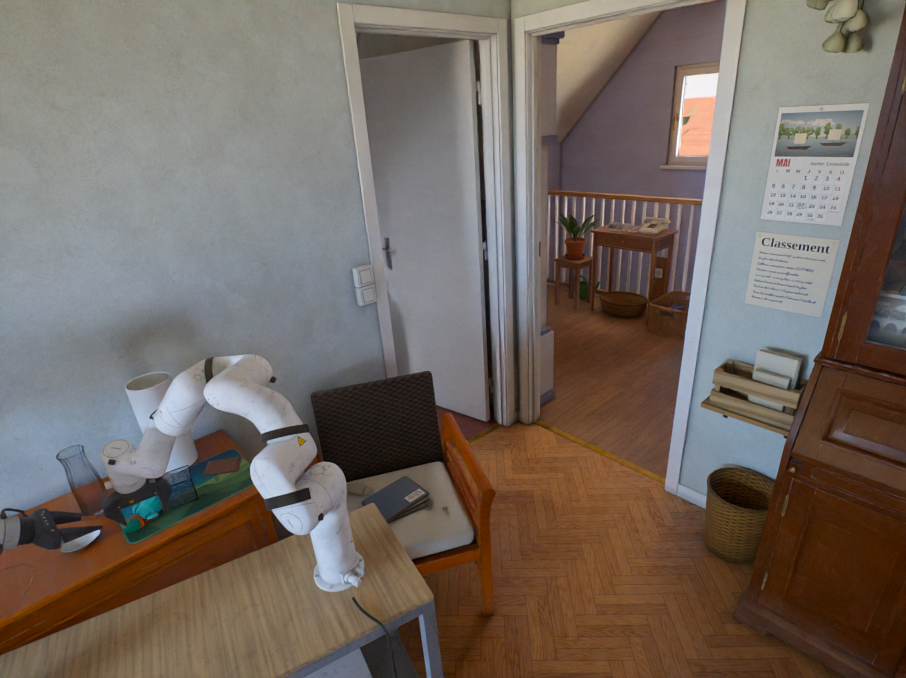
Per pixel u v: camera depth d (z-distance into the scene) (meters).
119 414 1.586
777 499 1.554
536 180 2.479
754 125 1.680
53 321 1.407
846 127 1.501
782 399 1.762
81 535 1.233
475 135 2.422
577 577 2.009
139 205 1.475
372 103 2.700
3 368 1.358
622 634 1.774
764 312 1.848
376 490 1.910
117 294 1.497
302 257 1.866
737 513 1.895
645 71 4.913
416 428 2.047
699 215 4.979
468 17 2.066
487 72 2.283
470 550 1.735
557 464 2.668
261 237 1.744
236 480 1.538
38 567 1.264
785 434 1.781
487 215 2.589
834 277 1.650
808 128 1.571
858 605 1.469
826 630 1.566
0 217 1.274
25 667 1.066
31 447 1.448
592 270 4.537
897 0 1.334
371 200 1.988
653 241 4.013
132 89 1.390
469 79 2.313
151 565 1.352
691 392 2.161
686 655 1.688
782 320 1.811
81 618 1.263
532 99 2.323
